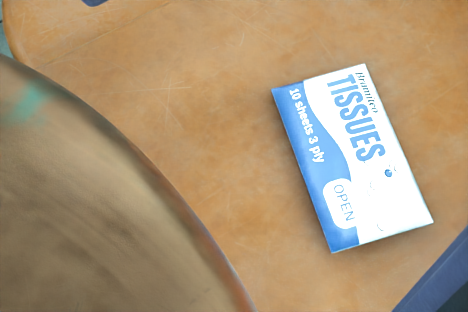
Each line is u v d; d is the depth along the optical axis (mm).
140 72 501
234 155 475
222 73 499
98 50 509
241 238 453
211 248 229
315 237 451
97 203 223
